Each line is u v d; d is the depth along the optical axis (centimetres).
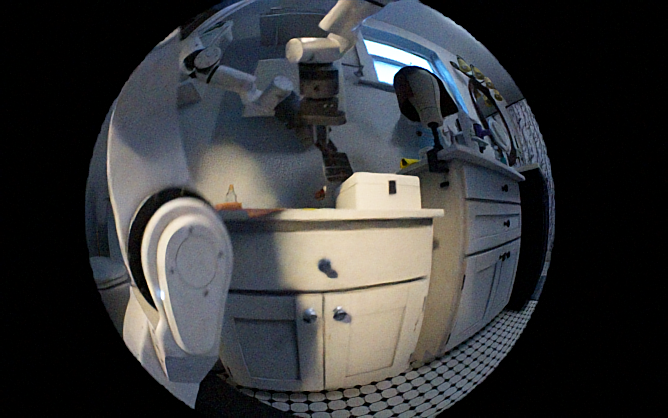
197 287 14.1
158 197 13.3
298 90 68.7
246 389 40.0
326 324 39.1
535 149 76.5
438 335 47.9
